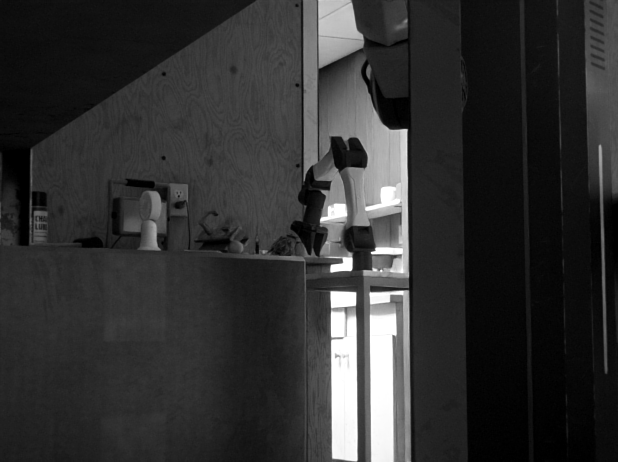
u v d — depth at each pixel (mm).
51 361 801
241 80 5051
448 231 818
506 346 1707
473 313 1737
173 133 4927
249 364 867
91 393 811
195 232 4927
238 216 4998
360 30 1503
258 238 4823
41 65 1370
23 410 790
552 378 1668
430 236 813
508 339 1706
